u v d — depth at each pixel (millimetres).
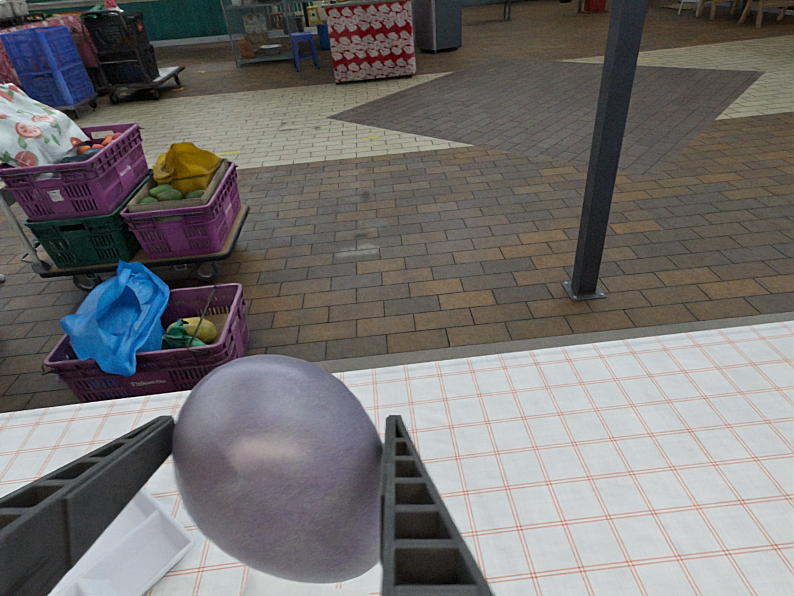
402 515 100
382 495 107
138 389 1795
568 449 534
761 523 455
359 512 139
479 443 549
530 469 517
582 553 444
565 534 459
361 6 5685
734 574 422
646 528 458
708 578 421
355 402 157
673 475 500
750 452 516
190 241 2330
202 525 137
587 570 432
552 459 525
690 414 560
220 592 441
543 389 607
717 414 558
